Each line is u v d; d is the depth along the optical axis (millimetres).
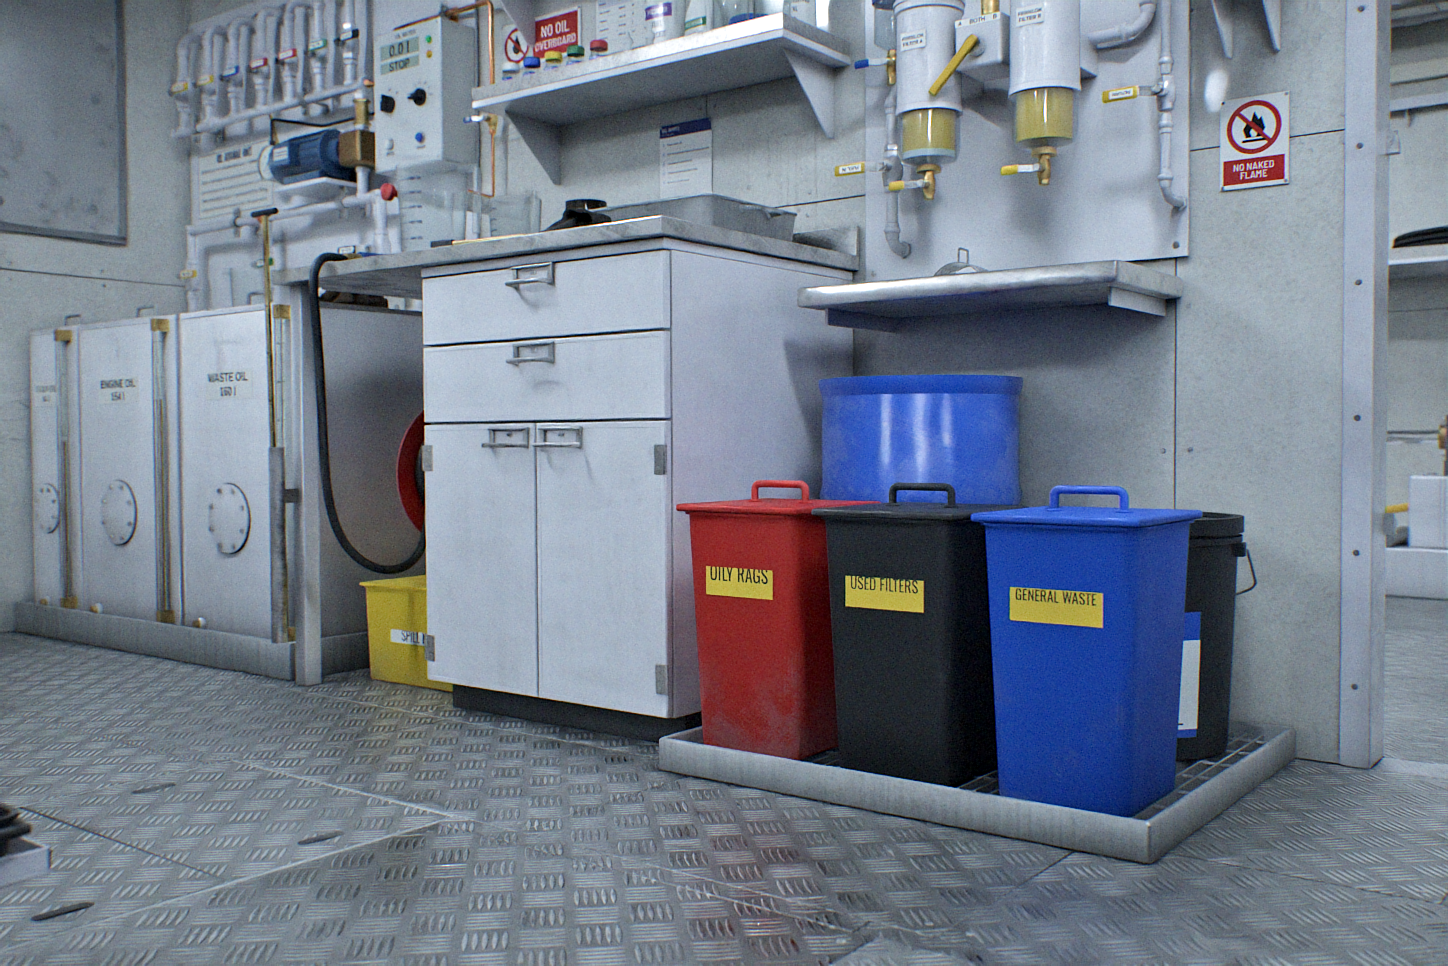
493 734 2452
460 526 2587
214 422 3265
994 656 1845
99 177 3978
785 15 2540
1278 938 1432
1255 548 2265
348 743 2384
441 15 3417
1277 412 2237
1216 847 1750
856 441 2294
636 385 2298
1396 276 5182
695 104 2983
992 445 2273
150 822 1892
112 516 3563
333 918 1507
